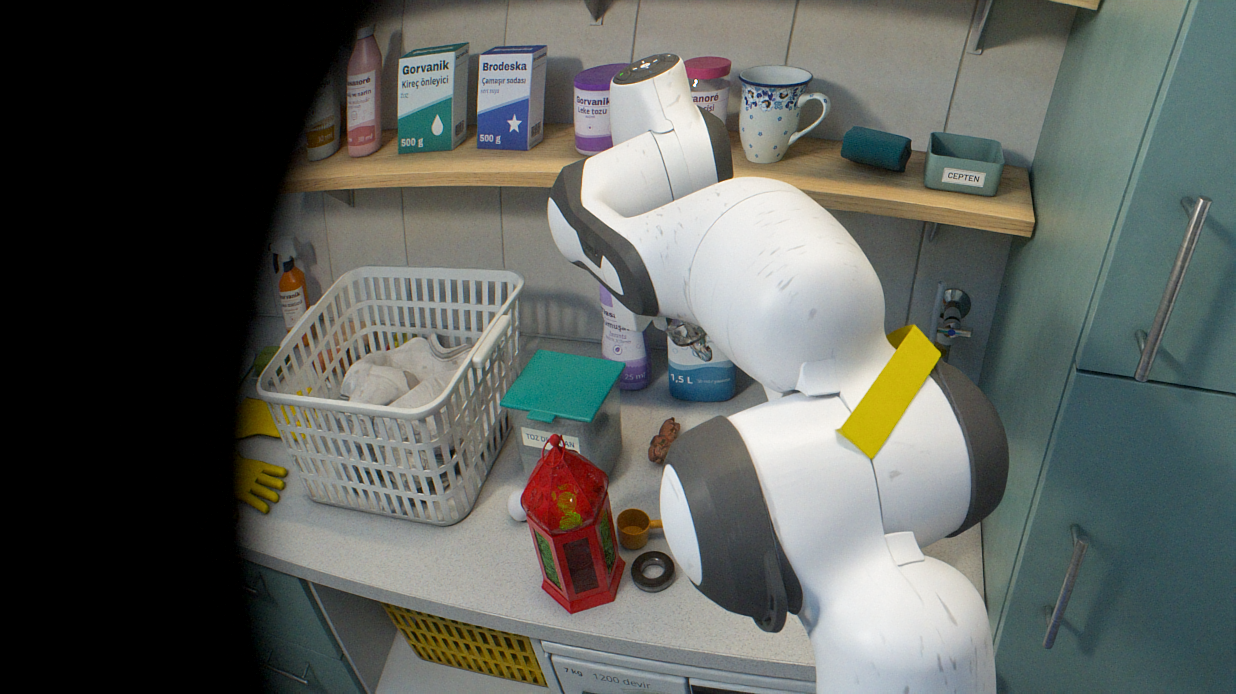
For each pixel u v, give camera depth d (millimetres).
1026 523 883
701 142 599
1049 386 839
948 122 1116
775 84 887
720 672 919
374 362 793
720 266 429
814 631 430
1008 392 1086
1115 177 692
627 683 901
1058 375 805
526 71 775
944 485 469
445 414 831
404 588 727
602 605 857
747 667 900
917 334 480
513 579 823
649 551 931
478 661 1027
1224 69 585
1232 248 691
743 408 1203
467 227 990
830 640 420
